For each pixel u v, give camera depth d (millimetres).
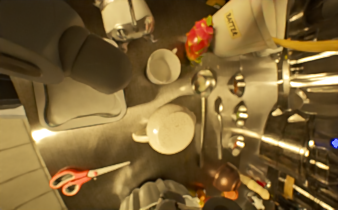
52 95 130
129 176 249
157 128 191
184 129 209
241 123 389
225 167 399
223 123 385
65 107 140
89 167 208
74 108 146
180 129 205
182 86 294
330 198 1041
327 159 948
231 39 242
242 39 218
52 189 721
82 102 151
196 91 308
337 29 1011
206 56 324
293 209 1312
